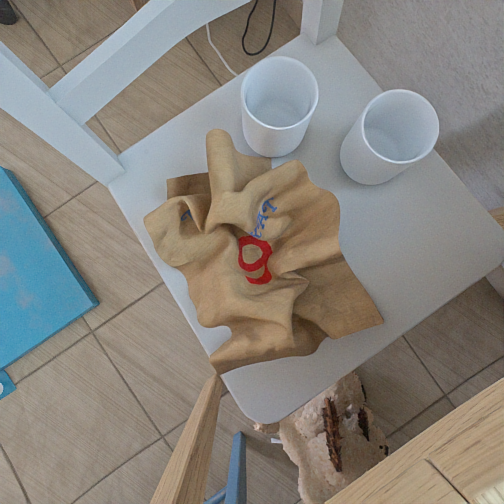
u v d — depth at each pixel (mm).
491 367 873
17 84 268
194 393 871
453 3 558
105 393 872
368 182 410
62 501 857
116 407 870
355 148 366
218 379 849
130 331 881
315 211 390
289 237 420
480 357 874
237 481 648
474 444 151
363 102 443
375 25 699
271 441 802
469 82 598
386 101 356
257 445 863
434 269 429
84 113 333
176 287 430
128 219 436
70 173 906
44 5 932
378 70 769
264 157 436
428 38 616
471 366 873
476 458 146
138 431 866
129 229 897
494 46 542
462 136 677
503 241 431
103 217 899
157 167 440
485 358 874
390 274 429
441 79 640
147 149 441
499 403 235
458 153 714
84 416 869
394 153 426
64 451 864
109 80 322
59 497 858
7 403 871
